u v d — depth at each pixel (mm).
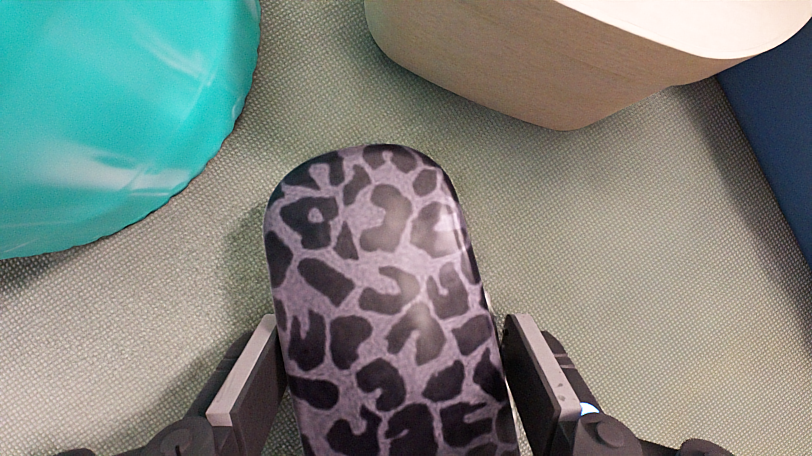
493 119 125
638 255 130
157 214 116
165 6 67
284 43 119
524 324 102
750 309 134
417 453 88
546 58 85
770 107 119
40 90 52
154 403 116
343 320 89
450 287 93
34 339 113
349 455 89
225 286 118
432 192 97
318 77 120
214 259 117
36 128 55
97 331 114
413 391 88
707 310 132
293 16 119
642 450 71
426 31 94
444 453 89
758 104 122
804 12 68
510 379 106
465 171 124
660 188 130
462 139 124
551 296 127
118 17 57
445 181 98
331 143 120
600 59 76
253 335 95
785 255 135
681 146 131
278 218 94
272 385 93
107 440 115
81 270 114
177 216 116
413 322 90
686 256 131
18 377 112
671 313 131
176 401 116
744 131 131
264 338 94
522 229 126
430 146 123
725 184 133
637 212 130
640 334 130
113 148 73
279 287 92
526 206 126
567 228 127
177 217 116
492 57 93
